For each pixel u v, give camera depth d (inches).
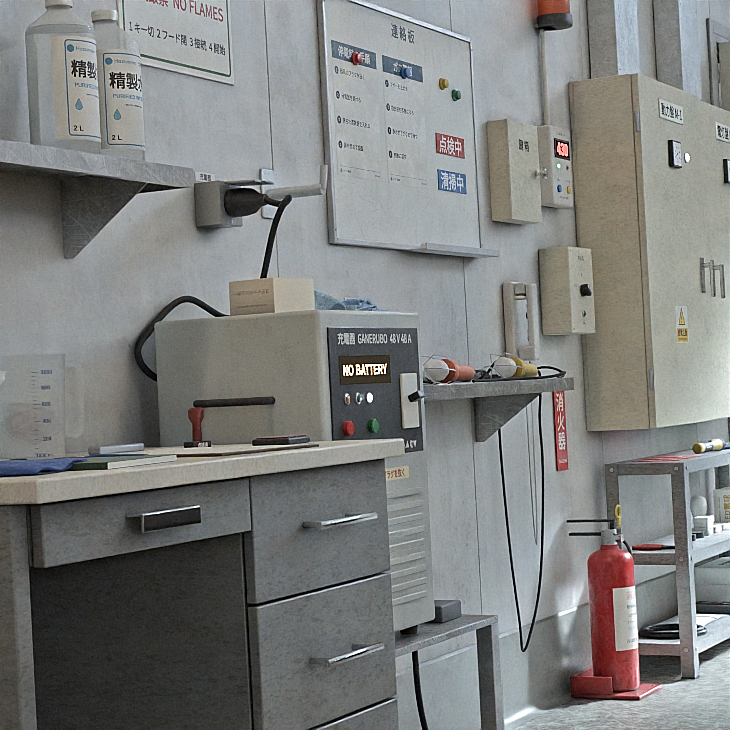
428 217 173.04
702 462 211.57
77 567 105.77
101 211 121.37
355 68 161.18
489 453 184.11
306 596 104.77
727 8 269.08
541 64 202.05
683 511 205.10
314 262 153.81
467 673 176.05
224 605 100.88
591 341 208.37
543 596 194.84
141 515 88.98
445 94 177.88
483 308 184.60
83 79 114.17
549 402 199.13
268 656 100.70
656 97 210.65
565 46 208.93
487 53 188.78
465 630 136.44
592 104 207.82
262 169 146.45
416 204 170.86
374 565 112.42
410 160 170.12
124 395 128.39
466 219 180.82
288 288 125.61
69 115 113.58
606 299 207.40
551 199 198.09
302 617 104.24
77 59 113.94
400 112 168.76
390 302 166.08
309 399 121.63
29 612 83.67
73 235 122.54
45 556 83.65
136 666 103.85
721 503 234.74
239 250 143.14
